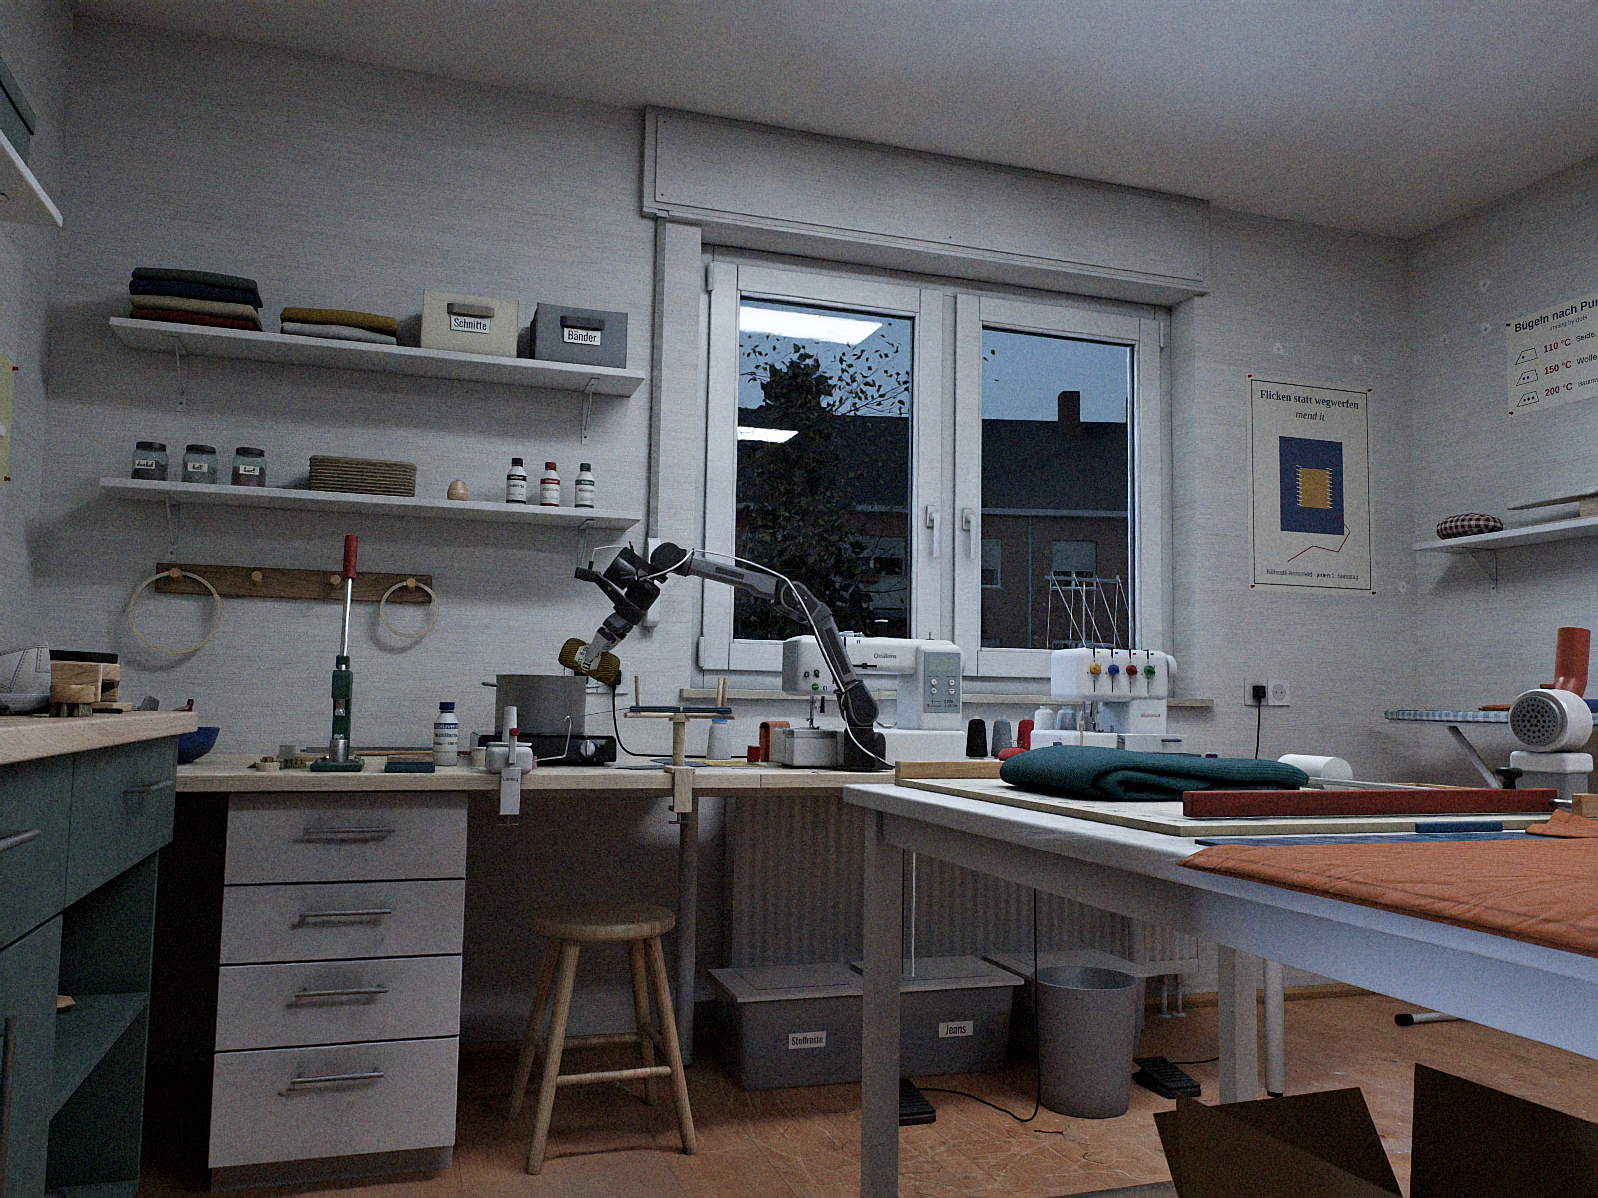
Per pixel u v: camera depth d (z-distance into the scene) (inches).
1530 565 143.23
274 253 118.05
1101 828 44.96
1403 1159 96.00
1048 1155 95.57
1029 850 50.06
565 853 122.52
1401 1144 99.33
